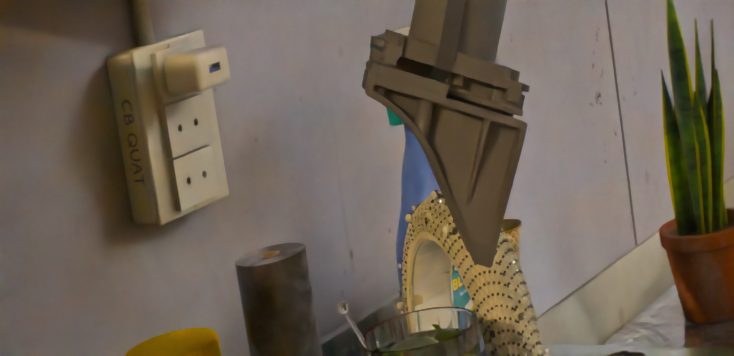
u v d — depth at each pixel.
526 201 1.690
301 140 1.386
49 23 1.154
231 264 1.306
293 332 1.097
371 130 1.470
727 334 1.509
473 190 0.897
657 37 1.959
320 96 1.410
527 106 1.699
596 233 1.814
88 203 1.179
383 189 1.482
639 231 1.901
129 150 1.199
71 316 1.161
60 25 1.162
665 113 1.553
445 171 0.895
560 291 1.742
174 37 1.214
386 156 1.488
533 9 1.716
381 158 1.481
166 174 1.198
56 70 1.158
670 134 1.557
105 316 1.189
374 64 0.870
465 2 0.882
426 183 1.354
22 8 1.133
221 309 1.295
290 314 1.095
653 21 1.952
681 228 1.572
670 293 1.679
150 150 1.185
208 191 1.226
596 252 1.812
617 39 1.872
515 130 0.893
